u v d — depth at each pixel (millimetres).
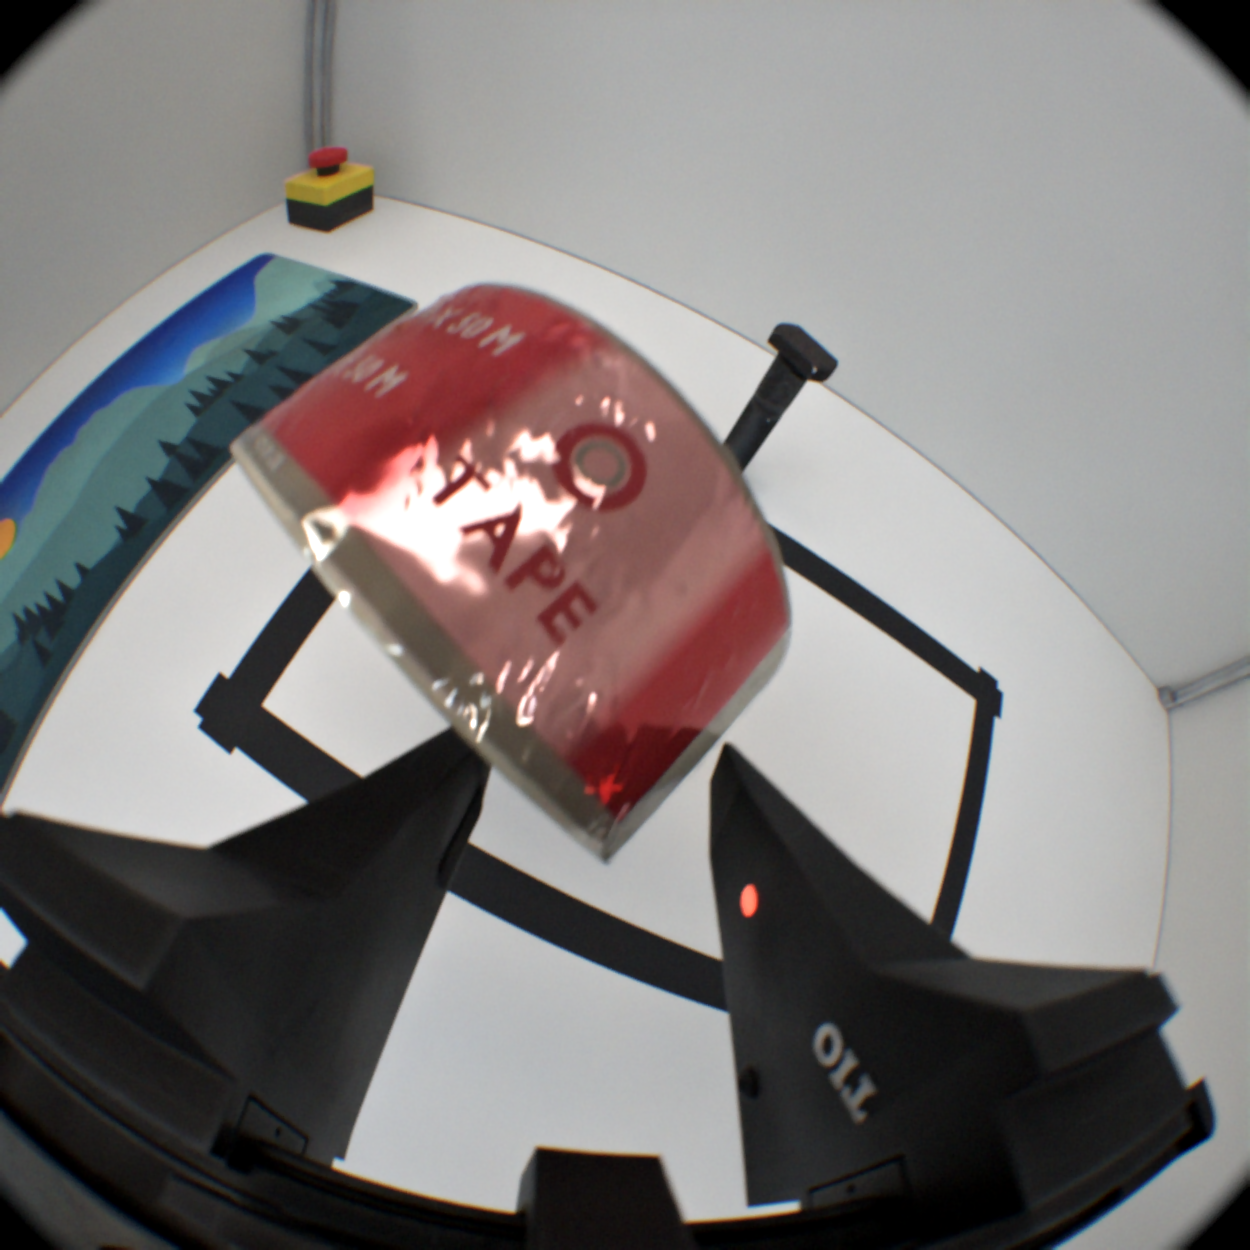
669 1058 210
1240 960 196
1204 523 290
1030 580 426
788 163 282
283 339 311
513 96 295
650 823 256
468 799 82
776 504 358
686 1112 199
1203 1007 208
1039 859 309
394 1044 184
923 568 379
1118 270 204
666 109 276
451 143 350
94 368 261
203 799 201
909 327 351
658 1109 197
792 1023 55
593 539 63
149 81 138
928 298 321
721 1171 185
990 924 278
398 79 288
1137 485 321
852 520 375
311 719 232
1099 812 347
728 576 73
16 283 163
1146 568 370
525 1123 181
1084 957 286
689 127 284
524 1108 185
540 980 214
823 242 327
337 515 55
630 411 65
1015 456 385
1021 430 363
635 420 65
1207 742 370
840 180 276
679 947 234
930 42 149
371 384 63
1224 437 225
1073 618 432
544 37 237
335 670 244
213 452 265
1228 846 282
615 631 65
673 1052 212
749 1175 51
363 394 62
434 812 67
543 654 61
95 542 222
